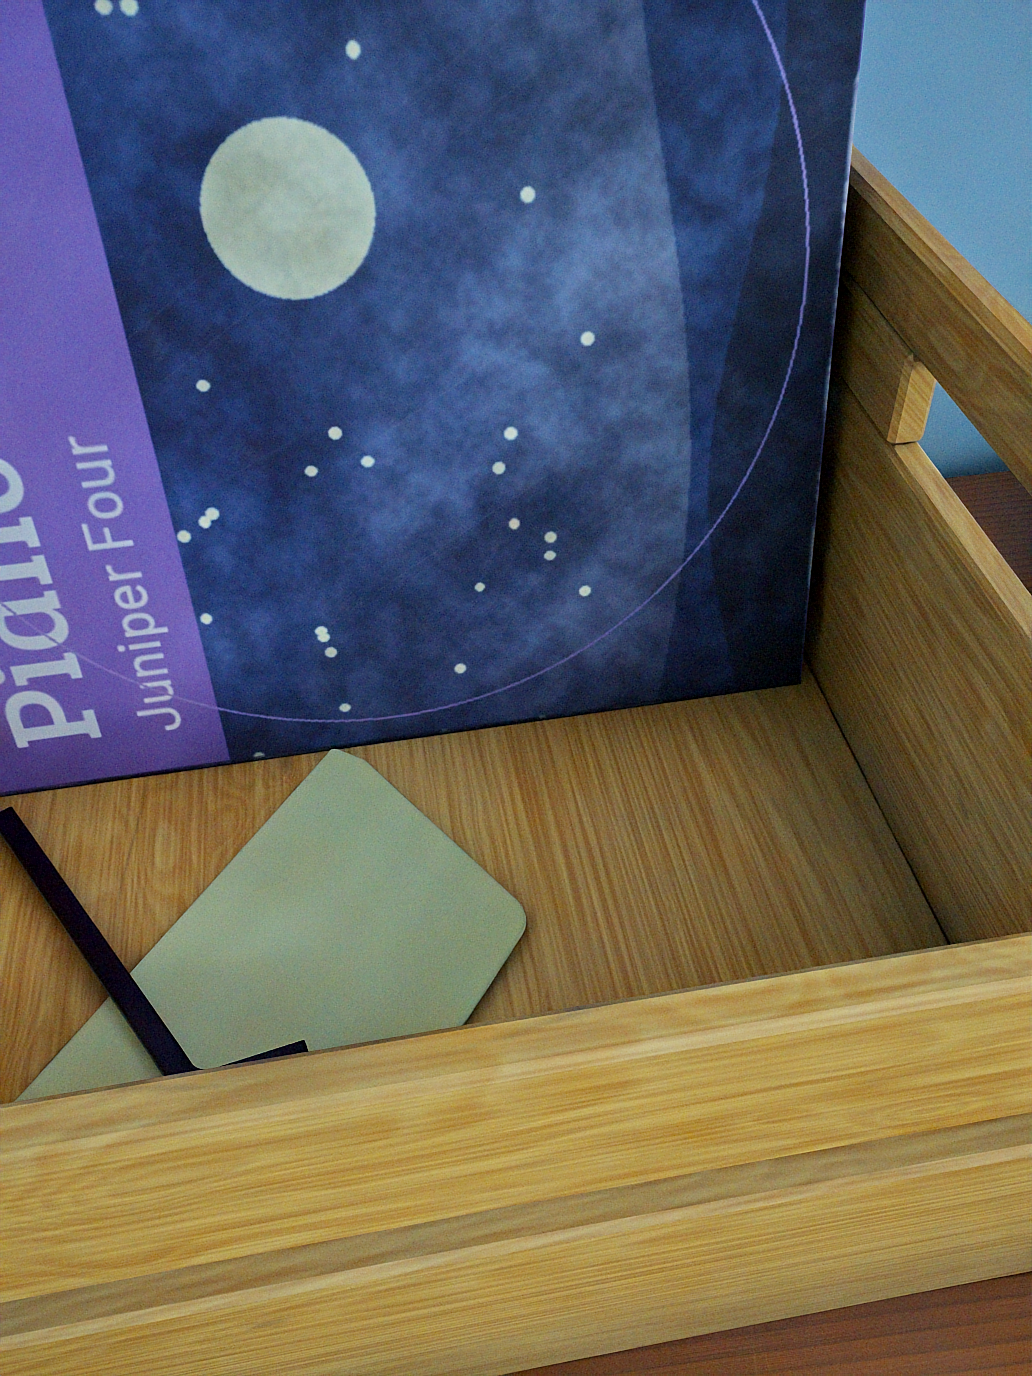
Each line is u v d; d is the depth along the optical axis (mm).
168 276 347
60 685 416
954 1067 235
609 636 442
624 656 448
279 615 415
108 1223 219
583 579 426
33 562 389
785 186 362
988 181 535
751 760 442
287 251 349
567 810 427
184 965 382
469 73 331
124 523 387
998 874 345
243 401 371
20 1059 363
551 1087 212
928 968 220
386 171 341
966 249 556
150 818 429
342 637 424
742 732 452
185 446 376
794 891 399
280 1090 206
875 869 405
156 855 417
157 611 406
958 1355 319
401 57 326
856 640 426
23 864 405
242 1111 203
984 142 522
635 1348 322
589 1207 265
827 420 425
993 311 313
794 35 339
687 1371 318
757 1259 290
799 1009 214
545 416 390
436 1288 268
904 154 520
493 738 453
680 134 349
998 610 325
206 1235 229
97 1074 356
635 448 401
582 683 452
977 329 316
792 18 337
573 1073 210
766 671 463
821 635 460
